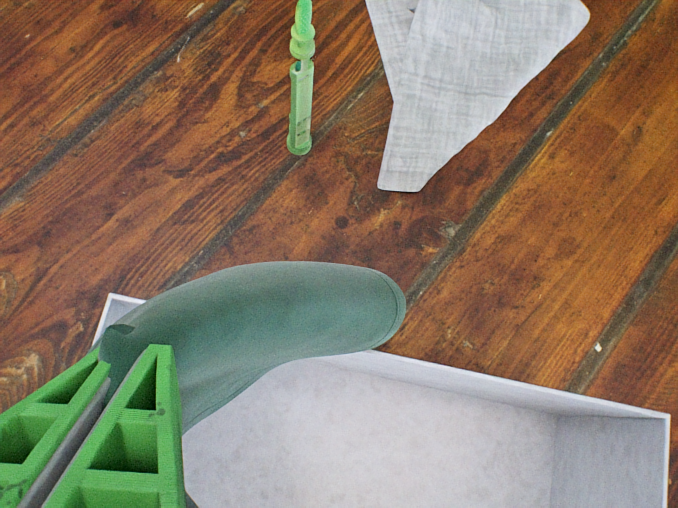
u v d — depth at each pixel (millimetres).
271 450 340
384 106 409
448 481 344
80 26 406
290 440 342
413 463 345
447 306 374
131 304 257
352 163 395
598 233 397
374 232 383
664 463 251
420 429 350
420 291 375
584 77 430
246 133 395
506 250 388
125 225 370
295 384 351
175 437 82
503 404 359
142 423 81
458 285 379
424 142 396
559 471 342
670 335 382
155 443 83
